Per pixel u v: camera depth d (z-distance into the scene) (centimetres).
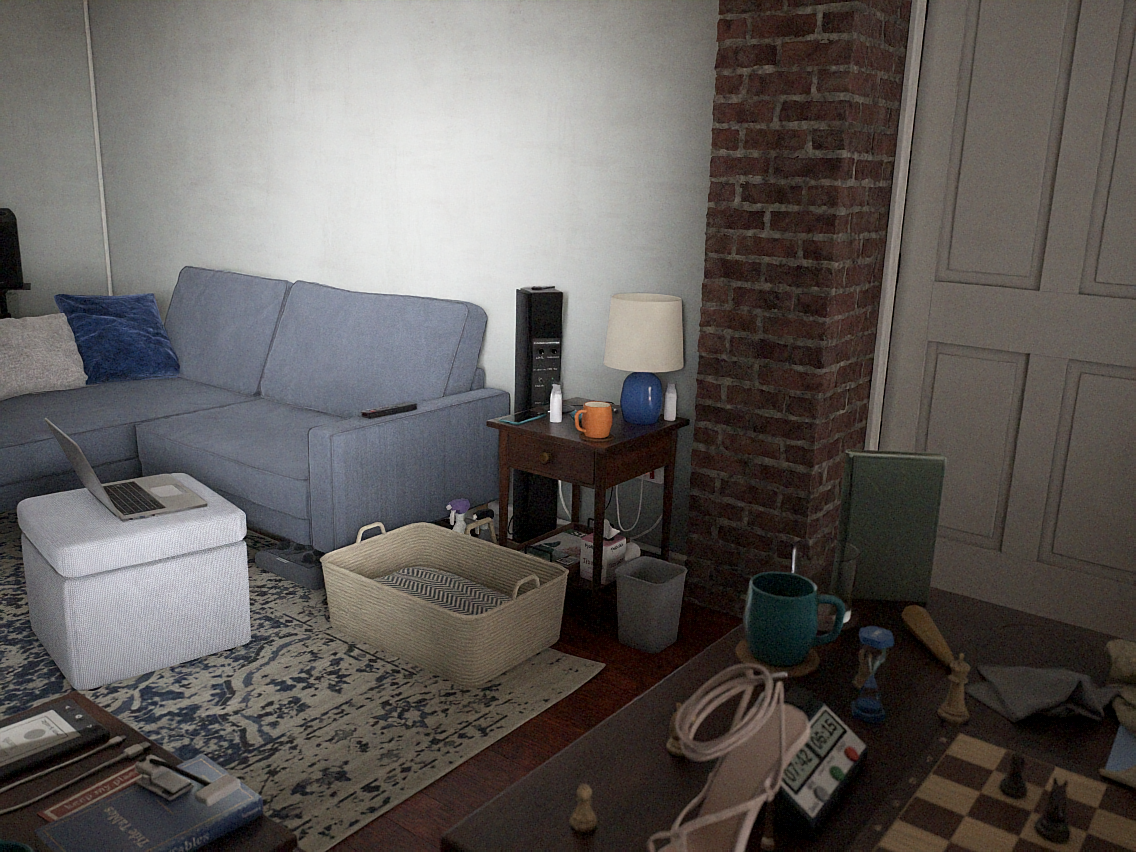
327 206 398.7
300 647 277.5
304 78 393.2
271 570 324.3
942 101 288.5
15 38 456.1
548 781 95.5
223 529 260.7
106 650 247.7
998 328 289.6
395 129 367.8
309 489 298.7
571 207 325.3
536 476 335.3
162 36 446.0
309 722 240.6
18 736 133.9
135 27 457.6
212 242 451.1
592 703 254.0
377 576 305.6
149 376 420.7
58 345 397.9
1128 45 258.0
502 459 300.7
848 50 253.8
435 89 352.2
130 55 464.1
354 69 375.2
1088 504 282.9
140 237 487.1
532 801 92.4
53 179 480.2
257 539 355.2
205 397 395.8
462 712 246.9
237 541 265.6
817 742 95.7
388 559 308.7
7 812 119.9
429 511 325.9
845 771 94.5
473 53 338.7
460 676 258.3
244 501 322.3
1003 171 281.9
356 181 385.7
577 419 277.7
